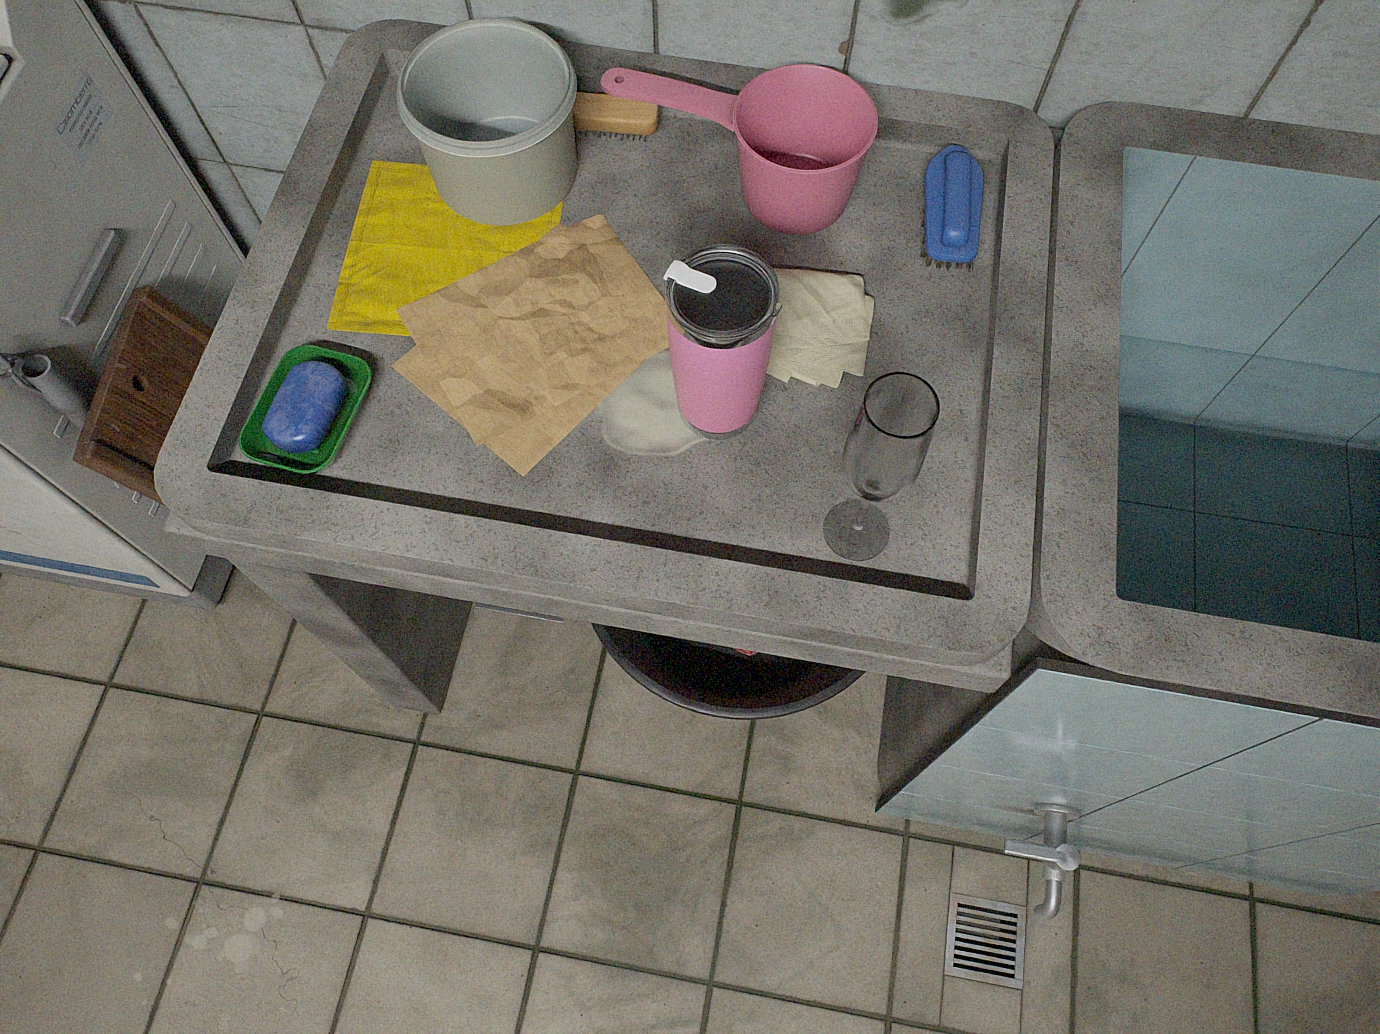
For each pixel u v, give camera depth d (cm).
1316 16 91.1
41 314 112.8
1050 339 91.4
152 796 152.5
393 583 92.1
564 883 147.8
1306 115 100.5
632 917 146.0
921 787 127.2
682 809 152.1
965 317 98.1
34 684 159.4
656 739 156.3
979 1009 141.4
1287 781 95.0
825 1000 141.8
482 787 153.3
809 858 149.4
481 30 98.3
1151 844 133.6
